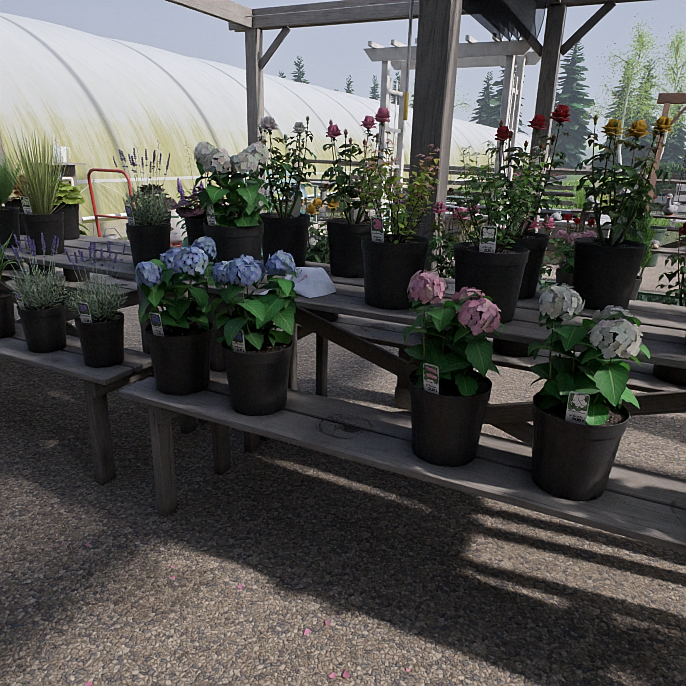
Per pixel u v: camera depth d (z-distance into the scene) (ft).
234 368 5.342
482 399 4.508
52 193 7.948
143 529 6.110
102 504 6.517
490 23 13.987
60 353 6.990
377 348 6.748
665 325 5.346
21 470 7.150
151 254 6.994
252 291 5.739
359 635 4.844
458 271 5.241
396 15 17.307
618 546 6.056
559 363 4.301
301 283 6.081
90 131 24.710
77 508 6.432
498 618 5.064
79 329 6.439
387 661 4.603
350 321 8.670
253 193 6.075
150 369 7.143
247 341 5.376
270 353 5.251
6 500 6.540
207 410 5.576
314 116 44.057
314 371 10.660
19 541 5.871
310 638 4.800
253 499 6.691
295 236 7.273
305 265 7.678
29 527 6.090
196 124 31.044
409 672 4.510
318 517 6.395
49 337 6.951
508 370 10.989
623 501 4.279
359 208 6.861
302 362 11.099
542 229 22.036
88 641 4.709
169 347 5.672
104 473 6.871
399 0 17.152
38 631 4.792
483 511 6.589
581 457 4.113
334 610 5.101
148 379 6.282
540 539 6.132
